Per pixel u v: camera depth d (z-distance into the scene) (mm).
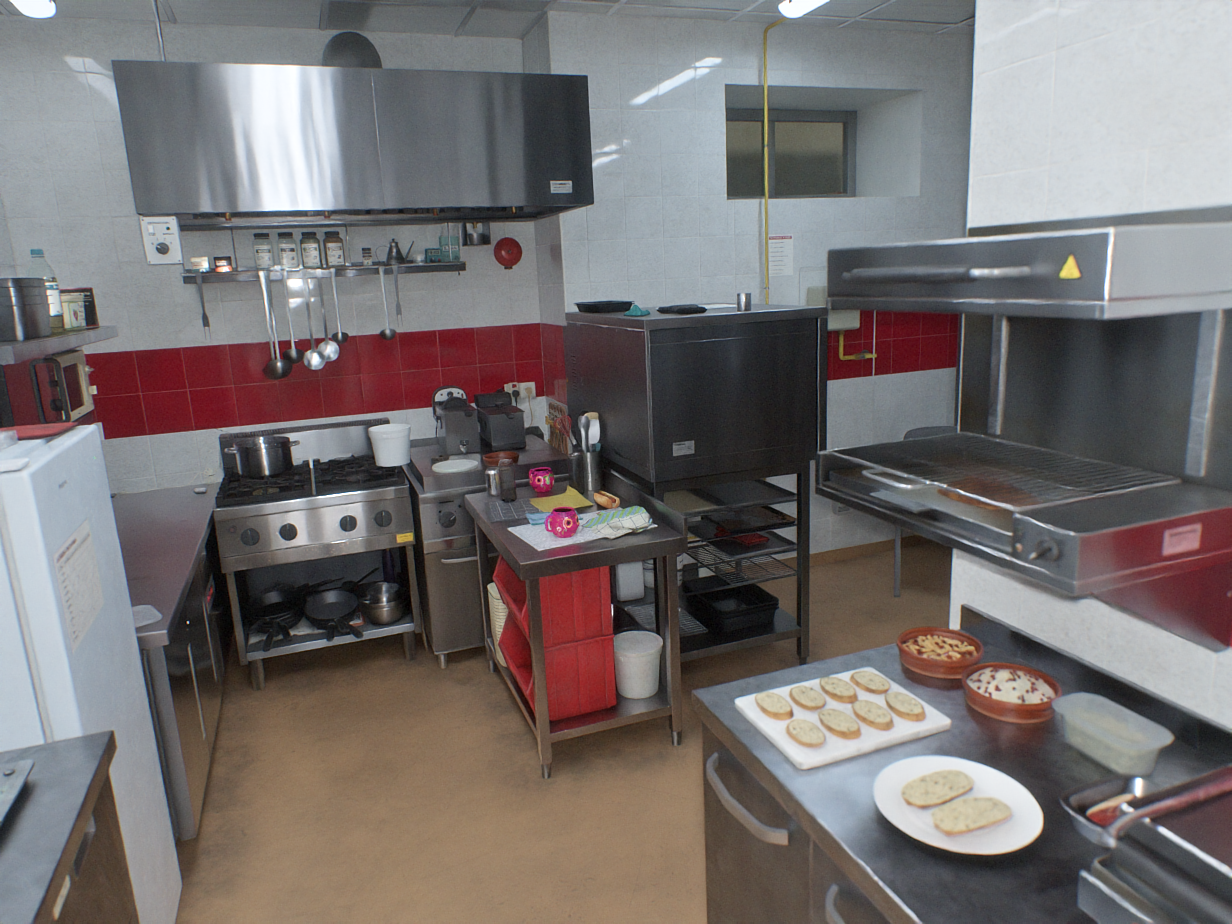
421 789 2895
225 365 4018
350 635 3745
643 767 2959
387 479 3677
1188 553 1158
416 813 2765
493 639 3668
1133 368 1357
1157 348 1315
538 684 2833
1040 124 1575
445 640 3759
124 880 1671
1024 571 1171
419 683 3662
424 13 3722
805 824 1321
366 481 3738
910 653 1720
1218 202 1291
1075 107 1502
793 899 1431
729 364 3213
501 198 3338
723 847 1686
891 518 1433
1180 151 1337
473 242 4188
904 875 1158
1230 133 1264
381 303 4210
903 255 1355
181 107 2905
